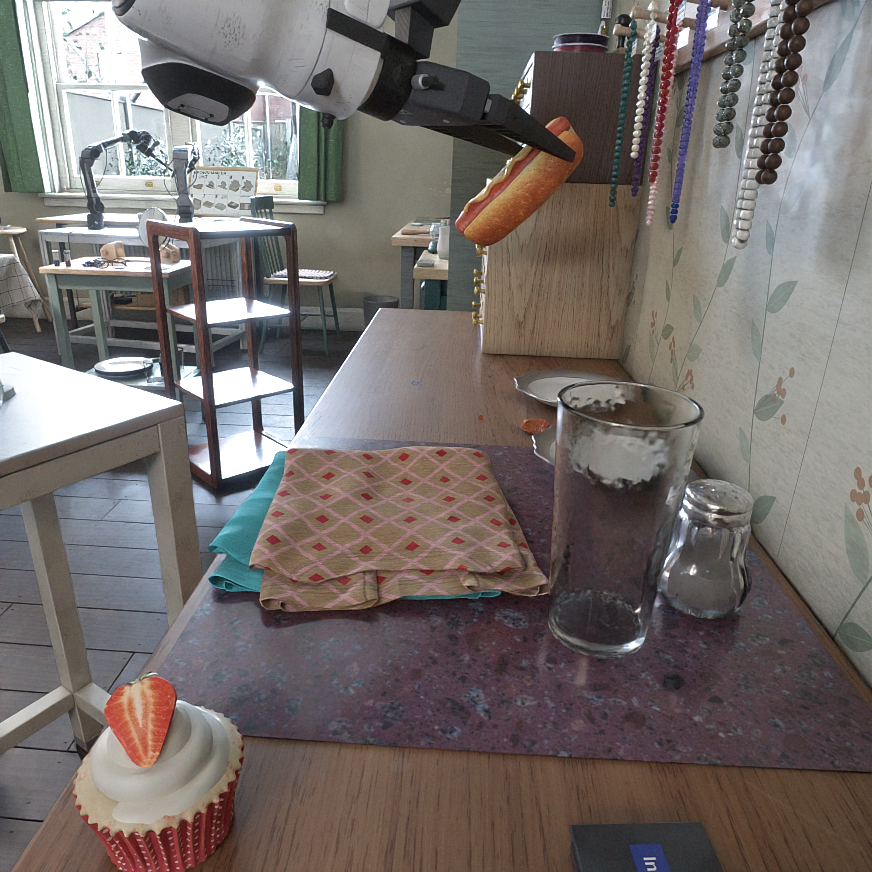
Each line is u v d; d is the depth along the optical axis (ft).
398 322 4.266
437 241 9.273
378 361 3.385
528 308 3.495
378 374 3.171
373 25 1.606
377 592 1.509
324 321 13.131
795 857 0.954
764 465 1.826
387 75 1.699
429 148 13.981
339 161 13.610
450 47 13.268
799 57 1.288
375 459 2.035
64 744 4.253
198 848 0.908
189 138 14.366
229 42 1.480
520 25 4.225
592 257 3.384
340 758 1.098
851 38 1.479
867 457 1.364
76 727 3.902
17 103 13.460
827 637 1.431
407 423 2.571
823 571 1.507
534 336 3.548
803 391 1.635
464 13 4.216
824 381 1.542
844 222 1.485
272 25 1.488
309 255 14.920
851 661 1.381
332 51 1.570
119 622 5.420
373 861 0.933
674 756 1.119
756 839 0.980
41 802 3.853
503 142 2.191
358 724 1.164
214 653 1.321
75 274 8.146
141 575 6.054
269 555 1.544
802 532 1.608
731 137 2.159
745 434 1.958
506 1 4.179
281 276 13.026
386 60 1.684
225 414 10.034
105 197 14.534
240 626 1.402
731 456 2.051
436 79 1.665
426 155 14.035
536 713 1.202
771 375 1.810
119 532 6.744
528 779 1.072
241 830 0.970
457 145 4.506
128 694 0.888
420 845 0.959
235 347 13.735
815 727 1.186
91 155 11.759
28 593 5.731
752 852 0.961
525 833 0.982
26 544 6.466
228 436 9.229
